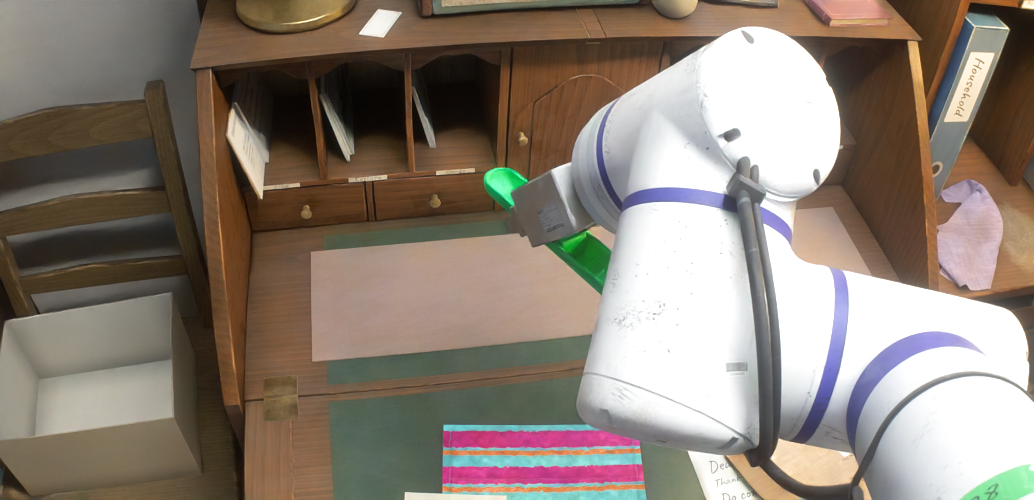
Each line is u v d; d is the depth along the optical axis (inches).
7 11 40.18
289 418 35.99
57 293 56.43
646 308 16.49
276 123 45.59
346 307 40.64
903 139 42.17
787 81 17.30
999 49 40.38
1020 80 47.97
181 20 43.52
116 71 44.83
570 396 37.68
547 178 23.58
